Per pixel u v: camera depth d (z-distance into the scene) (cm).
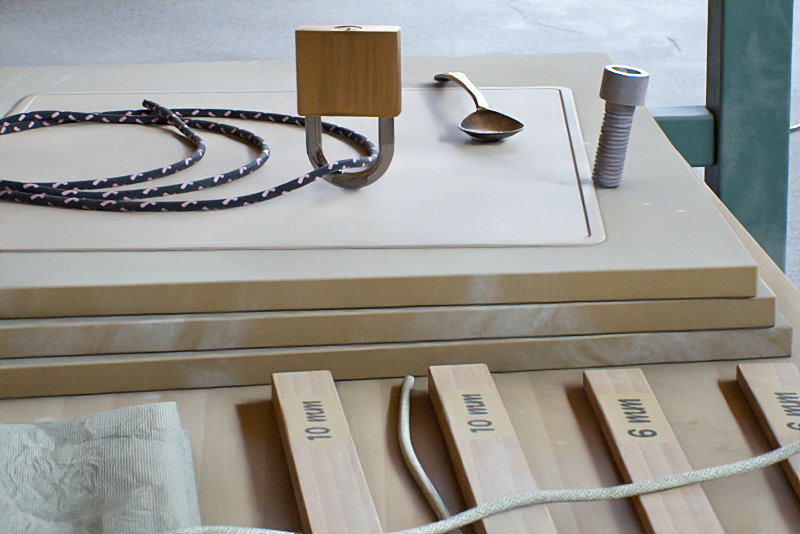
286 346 79.0
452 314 79.2
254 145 97.9
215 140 98.9
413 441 73.4
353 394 77.8
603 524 66.5
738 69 125.2
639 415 73.5
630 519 66.8
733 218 99.3
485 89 108.4
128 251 82.4
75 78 113.3
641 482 67.0
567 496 65.7
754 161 126.7
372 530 63.8
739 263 79.6
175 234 84.1
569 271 79.2
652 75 232.9
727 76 125.2
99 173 93.4
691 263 79.7
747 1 124.2
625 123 89.3
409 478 70.2
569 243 82.0
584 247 81.9
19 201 88.9
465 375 76.5
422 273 79.0
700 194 89.0
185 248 82.4
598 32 256.8
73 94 108.9
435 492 68.1
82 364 77.9
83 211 87.5
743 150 126.4
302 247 82.3
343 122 102.0
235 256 81.5
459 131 99.8
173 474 63.3
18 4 281.9
